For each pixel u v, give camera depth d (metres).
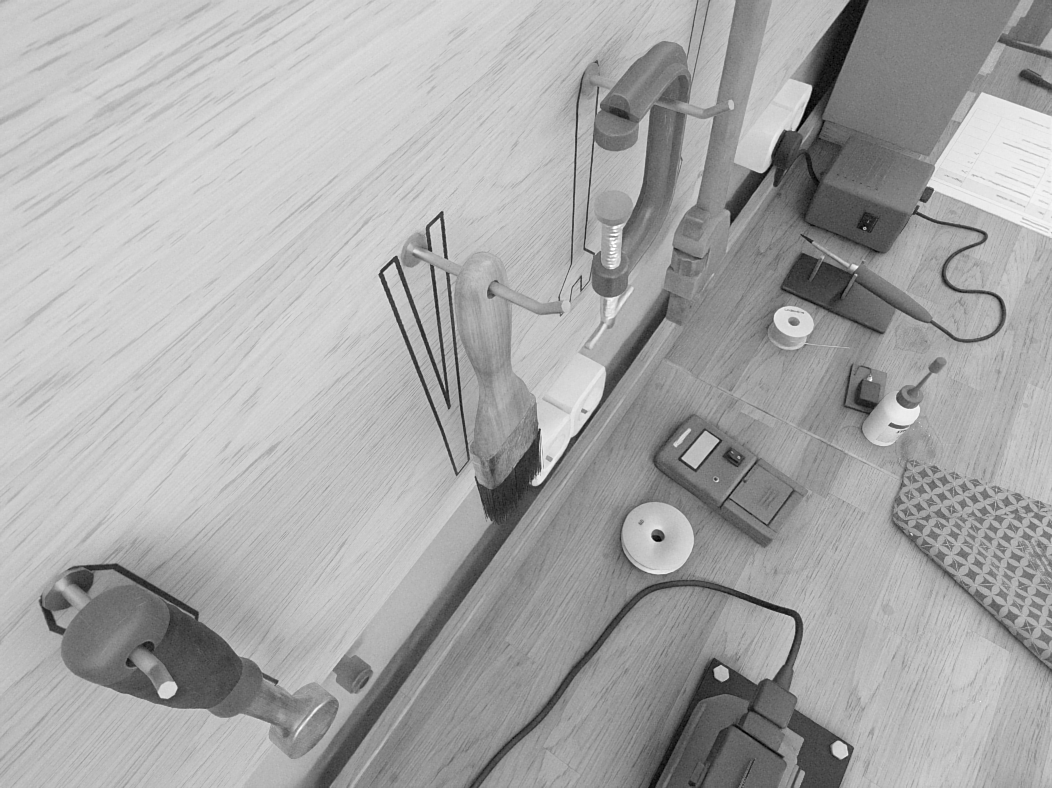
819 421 0.855
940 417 0.856
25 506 0.194
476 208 0.329
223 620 0.313
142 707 0.291
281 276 0.238
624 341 0.879
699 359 0.908
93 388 0.195
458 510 0.634
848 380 0.887
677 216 0.666
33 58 0.143
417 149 0.269
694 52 0.485
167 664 0.221
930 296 0.960
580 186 0.425
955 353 0.907
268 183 0.213
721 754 0.526
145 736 0.304
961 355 0.905
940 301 0.955
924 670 0.698
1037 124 1.152
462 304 0.281
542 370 0.537
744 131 0.736
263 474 0.285
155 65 0.166
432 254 0.294
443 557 0.664
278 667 0.387
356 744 0.718
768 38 0.637
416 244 0.296
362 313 0.290
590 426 0.788
